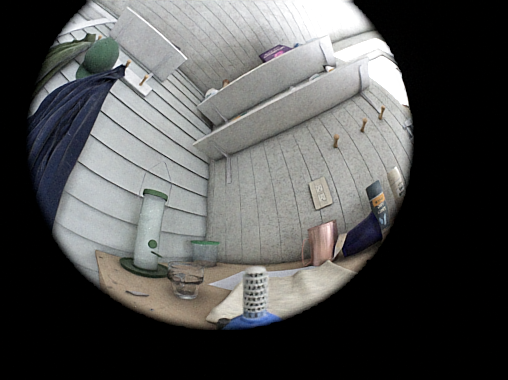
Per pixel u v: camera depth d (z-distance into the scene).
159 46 0.581
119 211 0.300
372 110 0.292
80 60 0.270
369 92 0.320
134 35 0.489
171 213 0.473
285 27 0.695
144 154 0.495
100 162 0.316
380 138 0.232
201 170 0.757
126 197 0.352
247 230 0.446
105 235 0.211
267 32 0.762
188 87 1.044
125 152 0.418
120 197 0.332
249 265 0.319
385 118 0.222
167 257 0.336
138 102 0.562
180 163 0.643
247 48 0.897
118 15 0.499
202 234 0.527
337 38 0.602
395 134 0.162
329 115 0.475
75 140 0.218
